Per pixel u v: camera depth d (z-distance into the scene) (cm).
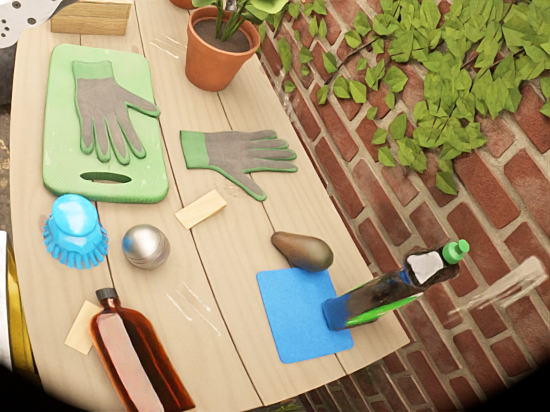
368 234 76.4
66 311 38.1
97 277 45.4
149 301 45.6
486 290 49.5
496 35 59.0
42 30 82.8
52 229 45.3
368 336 50.1
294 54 108.8
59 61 74.6
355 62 88.4
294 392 38.1
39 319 34.8
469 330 48.6
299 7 107.8
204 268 54.4
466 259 55.3
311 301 54.2
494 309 46.4
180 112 81.5
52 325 35.0
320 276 59.2
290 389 38.5
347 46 91.3
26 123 62.1
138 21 100.4
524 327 39.7
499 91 56.9
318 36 101.3
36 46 78.2
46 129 60.6
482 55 60.8
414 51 73.8
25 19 34.9
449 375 47.3
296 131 104.0
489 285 49.2
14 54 128.0
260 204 69.5
